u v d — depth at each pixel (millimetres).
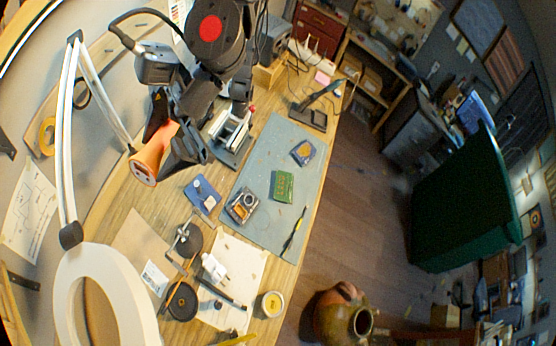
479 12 742
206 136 574
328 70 899
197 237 427
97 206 331
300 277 1213
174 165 237
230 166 540
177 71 172
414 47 1478
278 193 540
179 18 425
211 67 184
